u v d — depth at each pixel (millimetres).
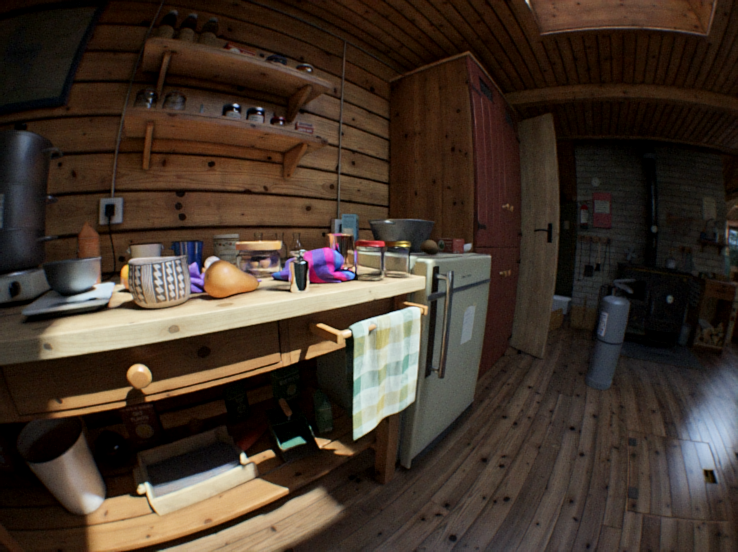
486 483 803
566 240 4125
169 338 315
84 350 220
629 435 811
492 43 1123
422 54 1361
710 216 1322
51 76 286
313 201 1213
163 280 335
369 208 1473
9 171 178
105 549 195
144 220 714
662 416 822
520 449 960
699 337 1424
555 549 426
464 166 1205
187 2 558
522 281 2041
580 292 2724
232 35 760
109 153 580
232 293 455
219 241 814
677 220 1608
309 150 1059
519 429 1102
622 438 813
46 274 250
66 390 213
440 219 1339
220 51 616
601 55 860
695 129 937
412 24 1070
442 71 1184
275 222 1093
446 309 771
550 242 1761
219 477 538
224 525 569
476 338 1129
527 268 1987
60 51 266
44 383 183
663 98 808
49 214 443
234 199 950
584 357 1788
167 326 312
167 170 742
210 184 870
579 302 2739
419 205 1419
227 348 425
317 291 527
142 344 286
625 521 392
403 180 1474
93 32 338
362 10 968
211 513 456
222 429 757
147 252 611
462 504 720
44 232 332
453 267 880
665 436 675
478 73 1148
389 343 599
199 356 388
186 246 709
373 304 685
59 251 490
